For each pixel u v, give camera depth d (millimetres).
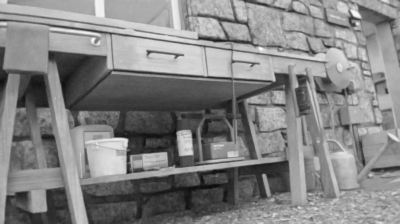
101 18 2107
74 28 1180
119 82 1367
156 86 1495
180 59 1405
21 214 1679
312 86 1782
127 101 1723
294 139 1817
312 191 2397
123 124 2118
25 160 1738
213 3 2731
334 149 3169
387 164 3217
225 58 1550
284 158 1854
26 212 1698
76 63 1526
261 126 2747
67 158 1128
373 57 6101
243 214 1688
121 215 1956
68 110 1927
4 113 1047
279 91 2955
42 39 1036
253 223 1419
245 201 2251
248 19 2963
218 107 2377
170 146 2263
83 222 1114
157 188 2116
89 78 1418
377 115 3801
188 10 2597
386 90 4889
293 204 1761
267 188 2341
